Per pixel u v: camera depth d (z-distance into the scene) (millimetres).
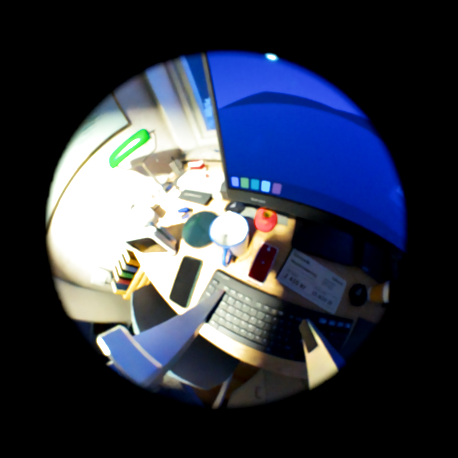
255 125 95
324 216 139
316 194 123
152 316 215
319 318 140
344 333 85
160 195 518
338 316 127
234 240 293
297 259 236
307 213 156
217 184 352
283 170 127
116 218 452
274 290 216
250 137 112
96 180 269
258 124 93
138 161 436
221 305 211
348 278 163
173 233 371
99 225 360
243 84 53
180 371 96
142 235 227
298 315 162
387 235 57
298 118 64
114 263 494
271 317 174
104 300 356
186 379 78
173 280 281
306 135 75
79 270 244
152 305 248
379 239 76
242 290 223
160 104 285
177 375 81
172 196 483
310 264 220
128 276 469
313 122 58
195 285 260
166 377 100
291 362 104
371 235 88
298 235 254
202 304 55
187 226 342
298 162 107
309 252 230
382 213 55
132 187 479
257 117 86
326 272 196
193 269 277
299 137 82
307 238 243
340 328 100
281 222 298
